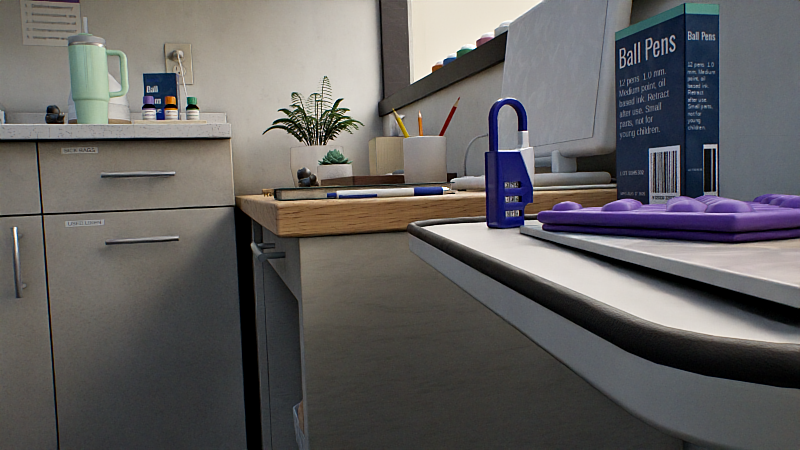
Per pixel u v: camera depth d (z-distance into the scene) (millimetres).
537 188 657
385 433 588
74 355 1252
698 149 415
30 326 1226
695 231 234
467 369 611
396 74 1871
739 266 158
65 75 1628
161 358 1301
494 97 1133
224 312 1335
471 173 1254
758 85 587
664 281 193
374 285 578
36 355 1232
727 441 104
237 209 1774
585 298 146
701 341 107
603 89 684
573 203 319
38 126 1191
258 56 1771
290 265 810
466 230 429
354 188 666
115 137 1232
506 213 433
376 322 580
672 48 420
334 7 1829
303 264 557
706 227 226
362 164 1878
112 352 1273
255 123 1778
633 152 466
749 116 599
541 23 856
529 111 868
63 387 1249
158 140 1279
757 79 588
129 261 1274
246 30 1758
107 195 1255
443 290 599
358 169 1875
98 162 1248
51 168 1223
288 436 1345
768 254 182
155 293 1292
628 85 468
